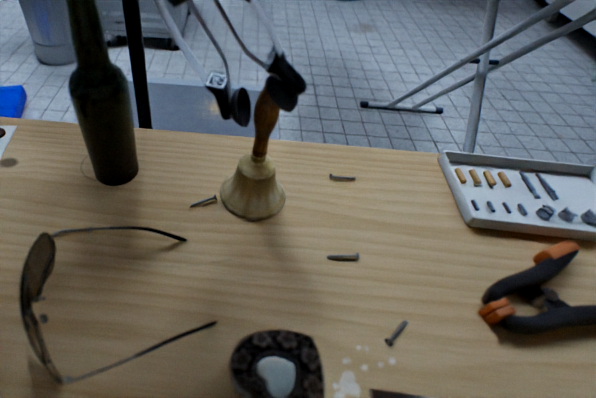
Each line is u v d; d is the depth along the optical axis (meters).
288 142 0.538
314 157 0.517
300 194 0.468
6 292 0.366
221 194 0.457
